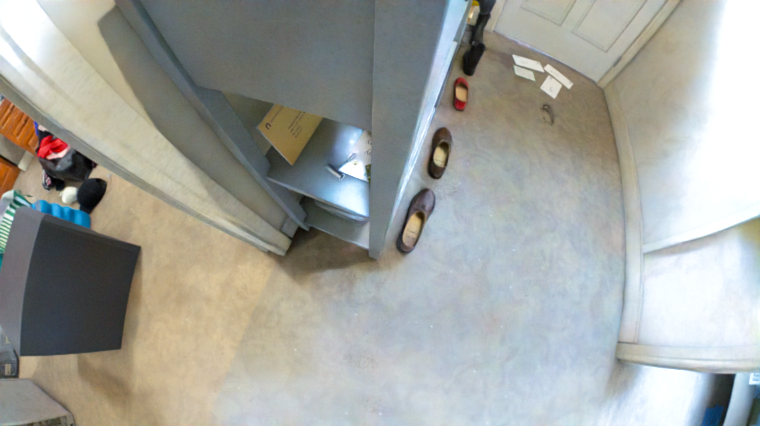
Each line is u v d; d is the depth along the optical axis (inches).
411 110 5.79
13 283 10.51
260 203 22.37
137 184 10.67
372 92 6.11
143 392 22.74
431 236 32.62
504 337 27.95
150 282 28.77
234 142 12.94
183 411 22.69
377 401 25.19
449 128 39.14
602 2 30.73
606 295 29.54
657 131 29.10
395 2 3.37
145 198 33.52
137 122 7.74
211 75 7.69
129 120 7.32
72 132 5.08
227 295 29.01
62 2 2.55
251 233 21.42
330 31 4.68
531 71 46.93
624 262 31.44
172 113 9.96
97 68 5.29
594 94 46.65
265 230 23.81
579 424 22.53
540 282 30.49
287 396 24.96
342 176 17.65
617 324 27.76
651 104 30.79
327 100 7.09
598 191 36.19
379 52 4.52
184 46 6.38
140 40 6.48
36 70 2.76
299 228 32.56
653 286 24.22
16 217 13.32
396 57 4.50
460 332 28.28
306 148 18.61
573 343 27.21
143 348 25.19
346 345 27.58
